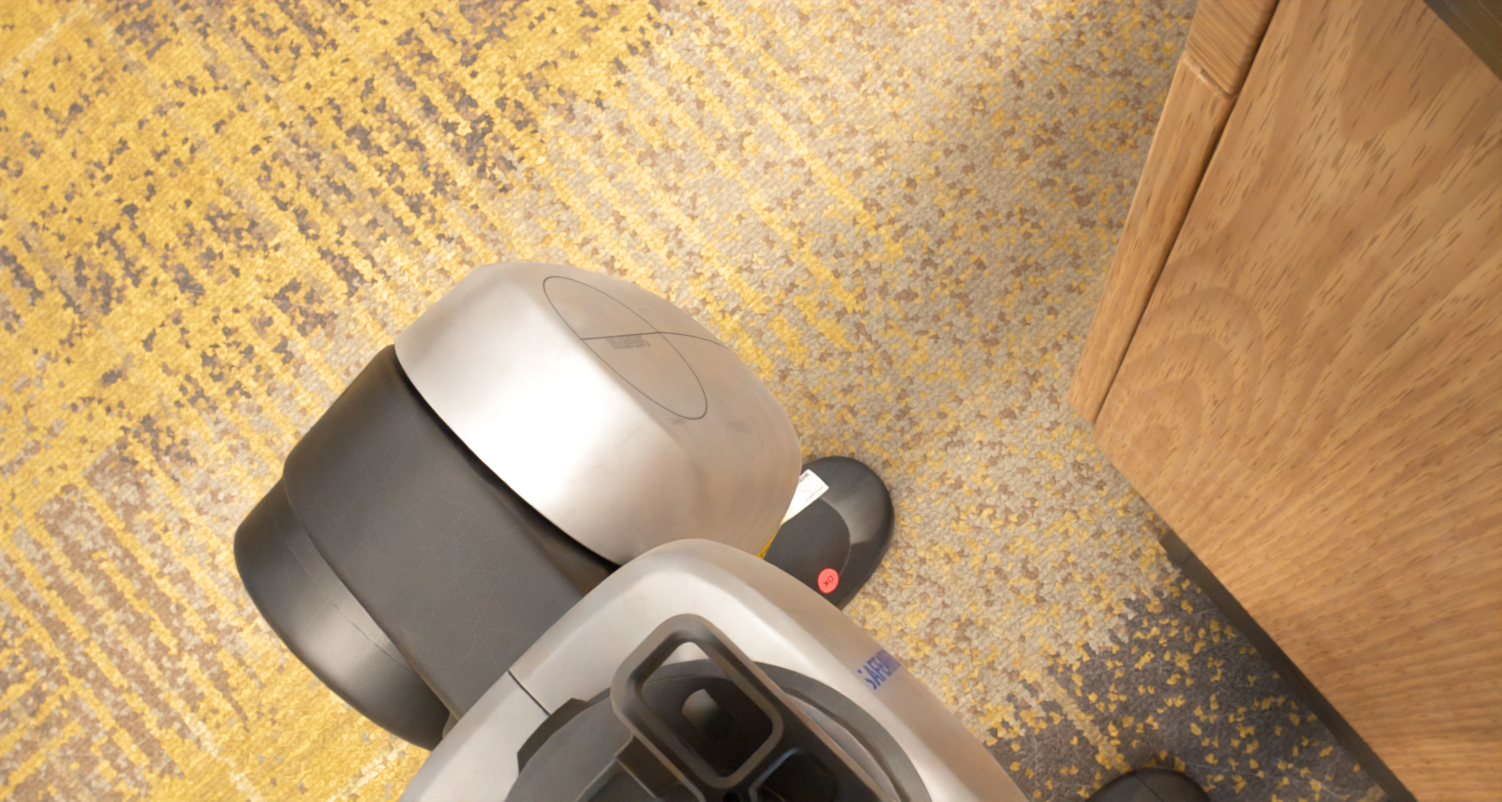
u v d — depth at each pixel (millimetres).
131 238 1338
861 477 1259
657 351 625
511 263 617
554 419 577
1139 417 1015
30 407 1327
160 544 1307
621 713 444
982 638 1258
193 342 1325
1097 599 1256
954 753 506
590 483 578
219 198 1337
